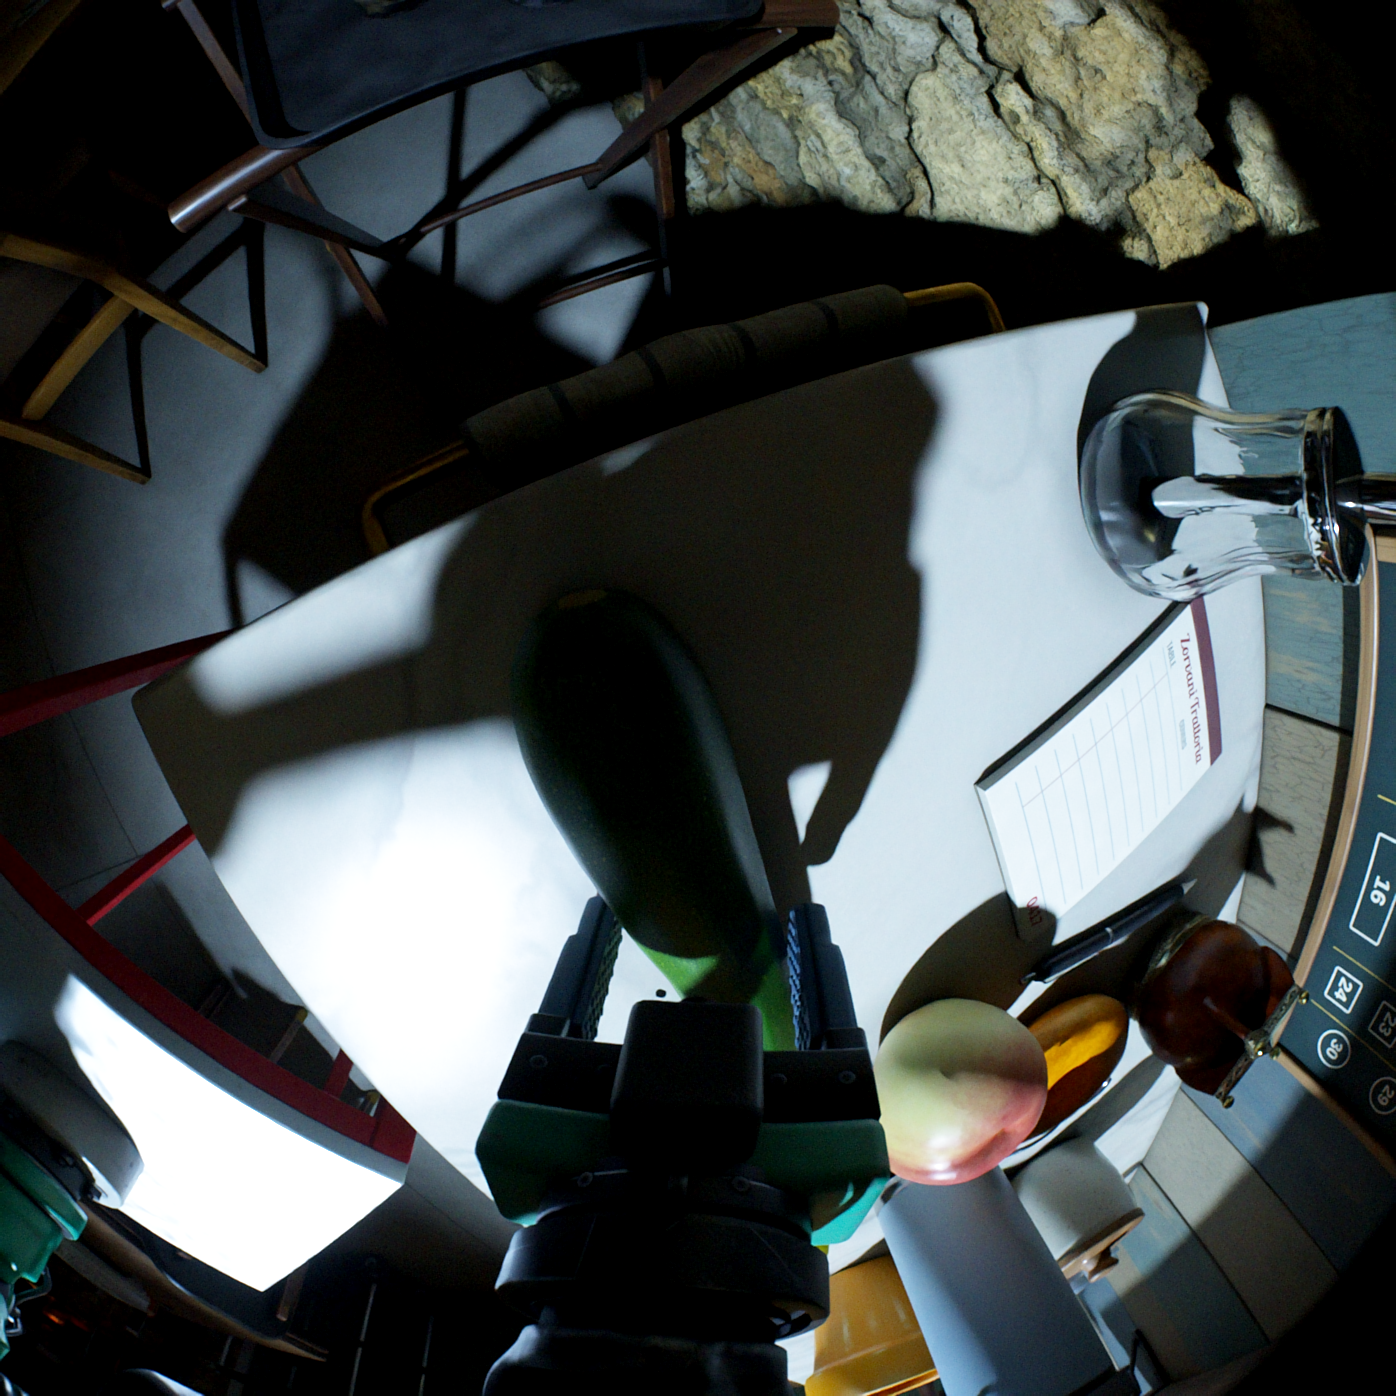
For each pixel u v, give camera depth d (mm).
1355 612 117
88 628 1029
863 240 476
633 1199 68
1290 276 103
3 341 448
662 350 245
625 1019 201
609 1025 201
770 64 408
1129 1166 299
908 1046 178
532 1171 81
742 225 705
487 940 192
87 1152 181
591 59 734
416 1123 212
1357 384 78
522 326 973
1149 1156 290
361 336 960
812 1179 73
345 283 936
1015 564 176
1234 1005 143
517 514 167
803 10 224
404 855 185
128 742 1081
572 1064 106
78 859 1133
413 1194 1394
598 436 289
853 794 187
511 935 192
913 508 171
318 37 209
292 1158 220
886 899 196
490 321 821
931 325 465
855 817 189
